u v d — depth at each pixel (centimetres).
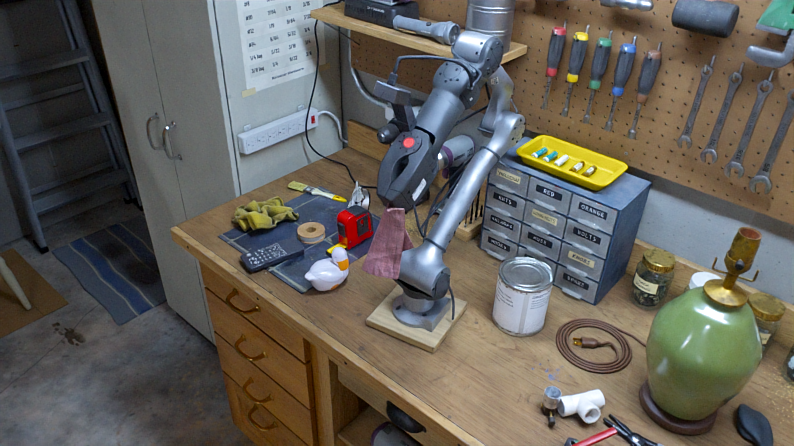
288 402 158.8
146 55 172.6
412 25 136.4
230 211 160.0
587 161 132.6
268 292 133.7
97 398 219.3
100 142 312.4
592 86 123.8
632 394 112.0
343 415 150.1
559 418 107.3
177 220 207.3
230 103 157.2
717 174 118.1
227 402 219.5
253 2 150.3
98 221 313.0
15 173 269.1
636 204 124.9
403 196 99.4
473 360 118.3
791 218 112.1
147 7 160.9
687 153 120.4
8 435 205.0
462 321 127.4
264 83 162.9
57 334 245.4
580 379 114.8
